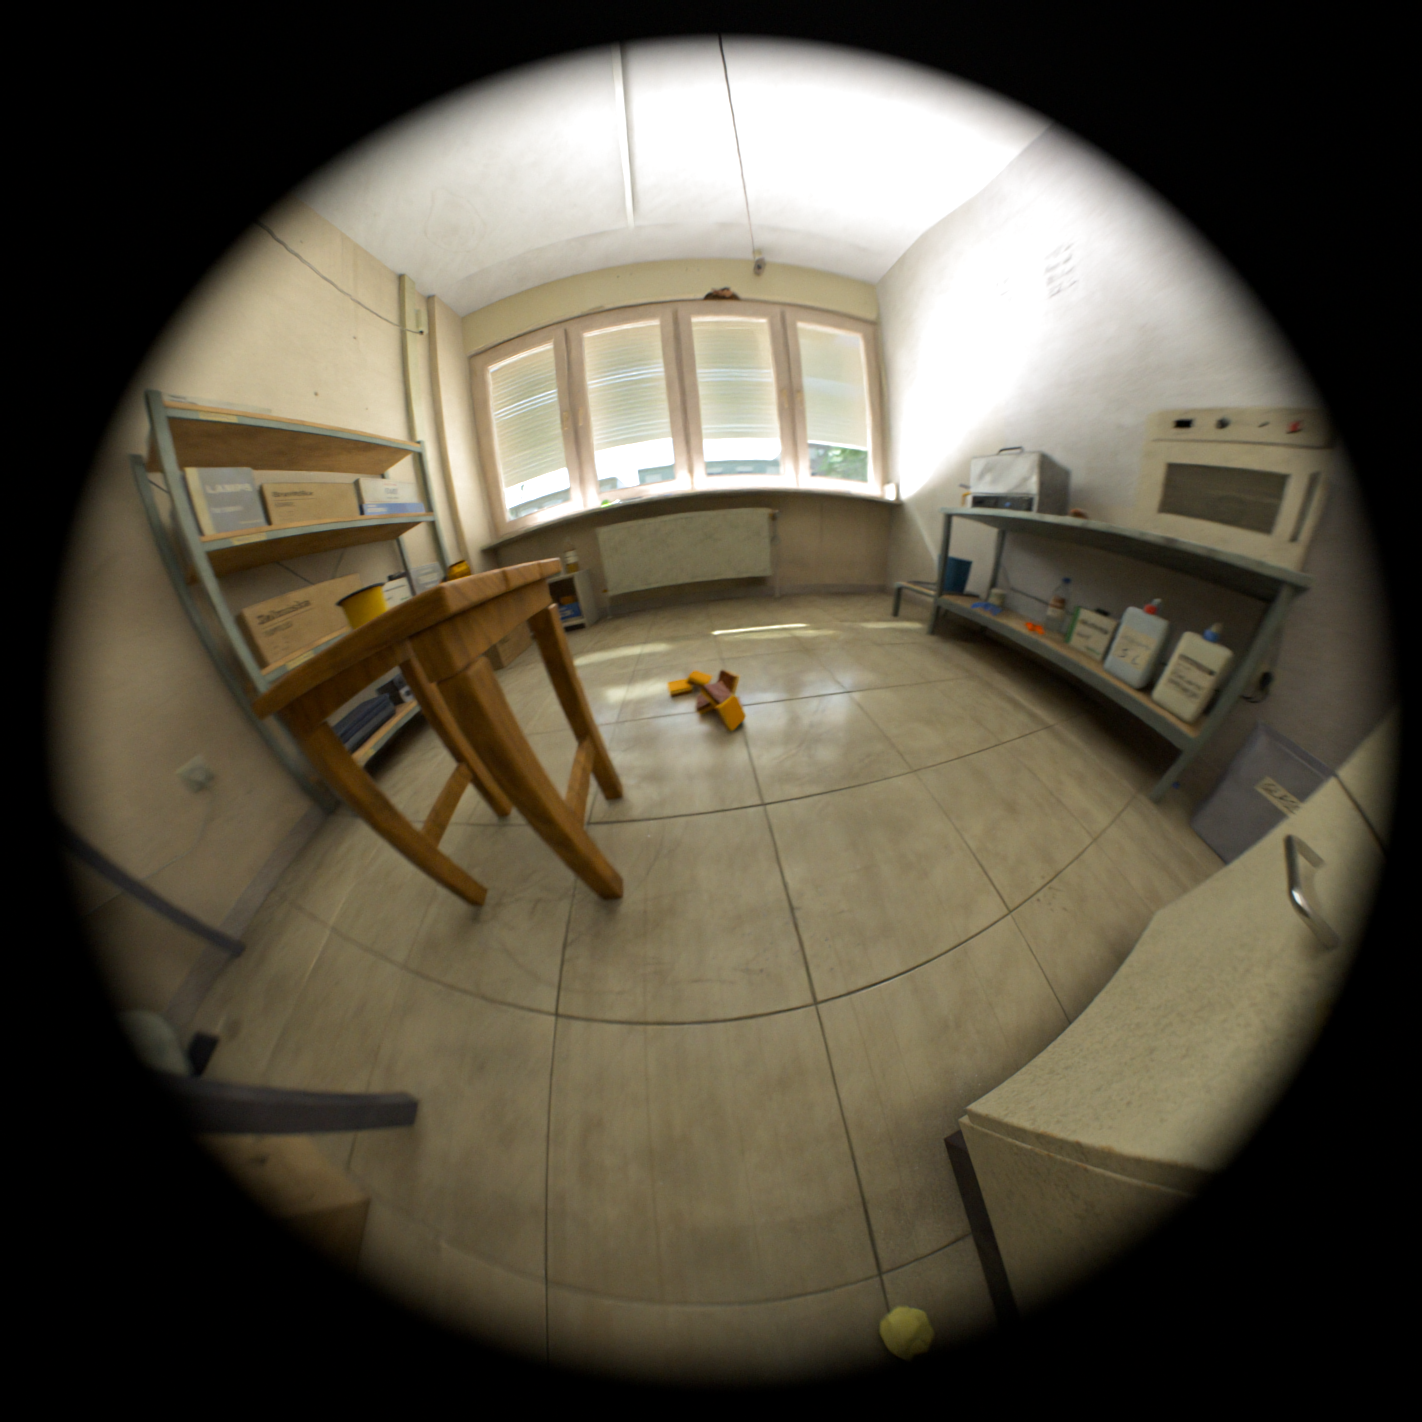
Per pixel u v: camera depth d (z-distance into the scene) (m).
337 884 0.261
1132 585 0.362
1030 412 0.435
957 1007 0.173
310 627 0.308
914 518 1.437
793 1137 0.098
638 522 1.492
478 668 0.167
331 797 0.450
